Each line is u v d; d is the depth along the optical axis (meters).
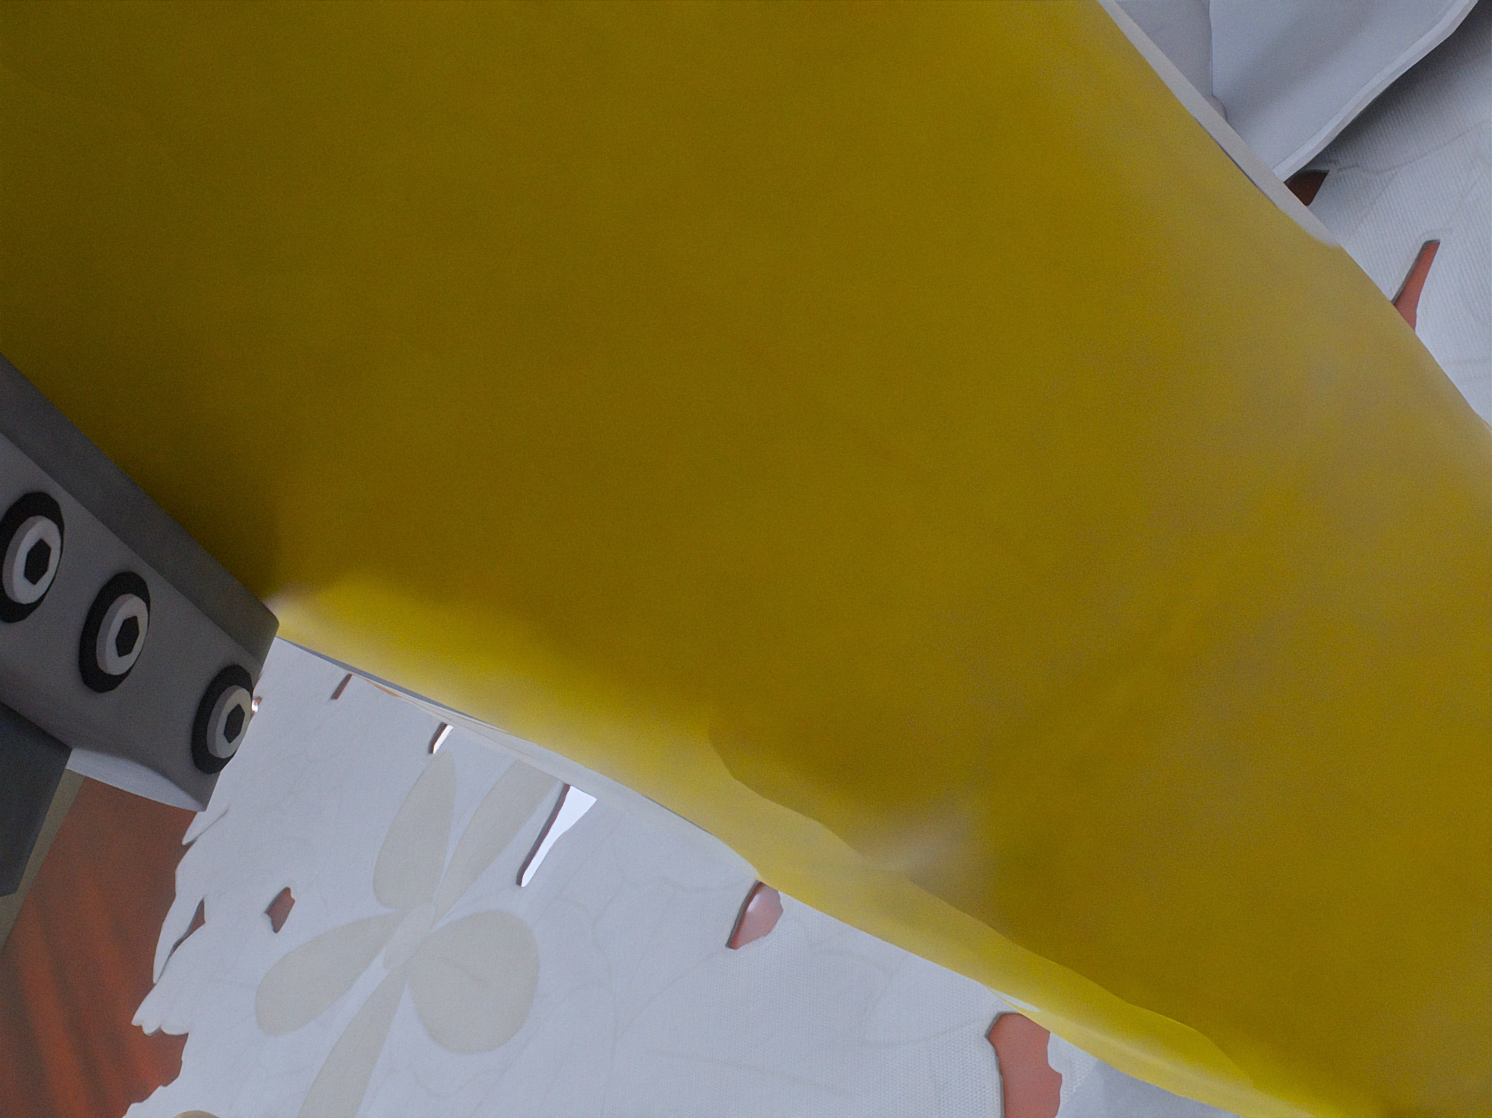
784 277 0.085
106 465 0.071
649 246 0.082
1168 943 0.142
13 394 0.065
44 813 0.081
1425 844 0.146
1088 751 0.120
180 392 0.082
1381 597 0.134
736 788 0.099
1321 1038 0.151
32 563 0.068
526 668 0.090
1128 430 0.096
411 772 0.738
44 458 0.068
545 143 0.081
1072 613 0.101
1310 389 0.110
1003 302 0.089
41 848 1.094
